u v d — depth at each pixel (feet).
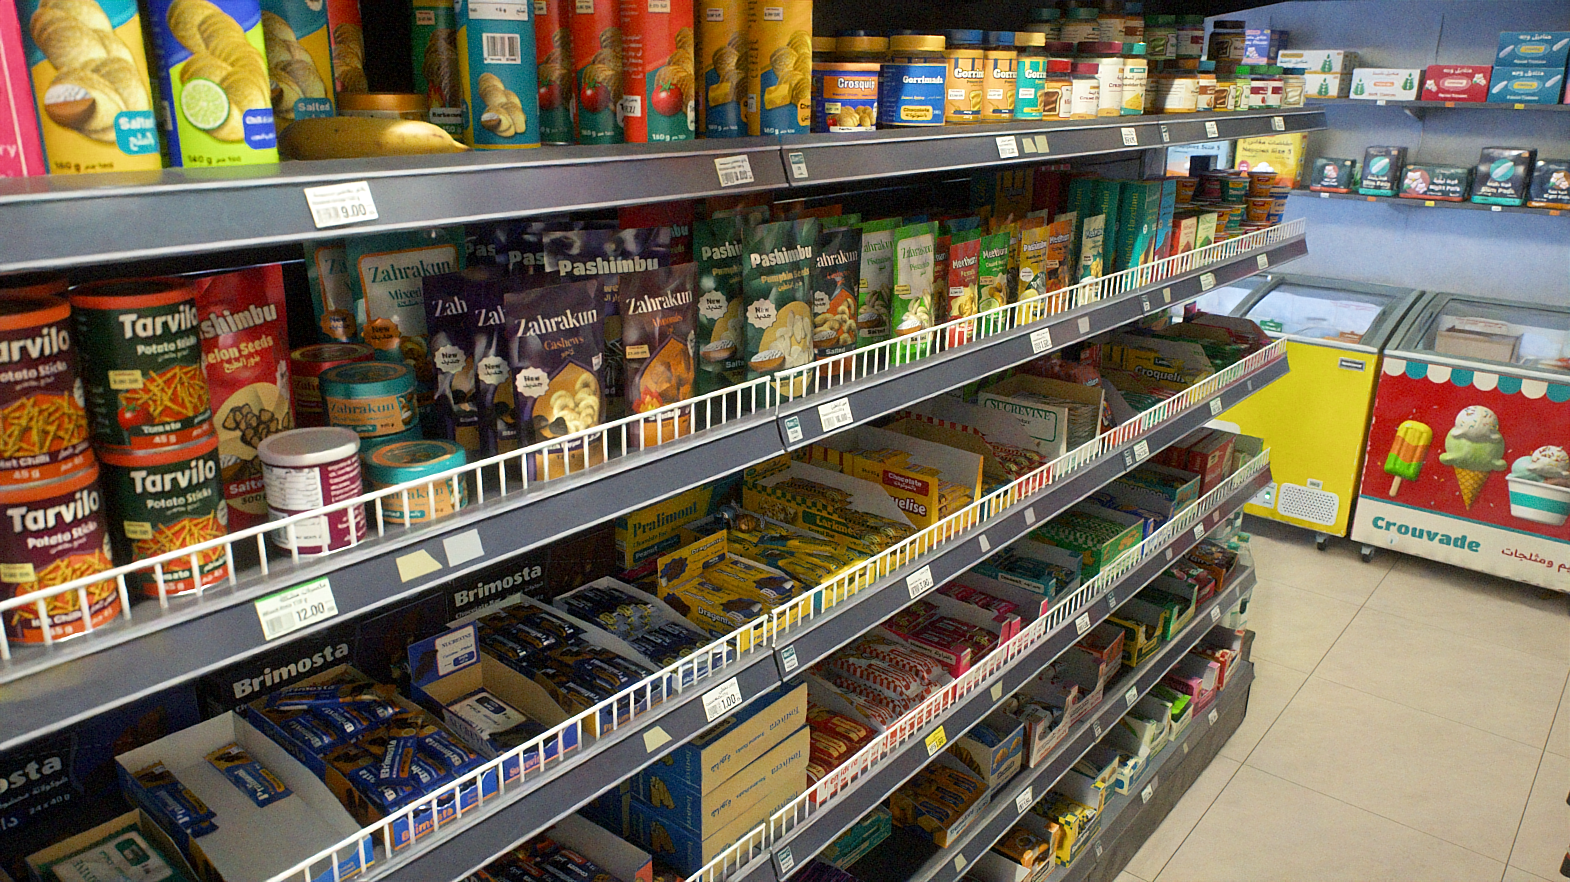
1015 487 5.981
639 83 3.491
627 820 4.830
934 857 6.178
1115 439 6.977
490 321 3.505
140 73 2.360
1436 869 8.422
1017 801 6.709
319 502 2.886
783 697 4.752
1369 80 13.688
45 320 2.322
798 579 4.842
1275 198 8.623
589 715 3.855
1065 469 6.487
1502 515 12.516
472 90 3.293
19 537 2.386
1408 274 14.740
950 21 6.992
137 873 2.993
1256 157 14.721
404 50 4.238
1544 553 12.339
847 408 4.459
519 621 4.358
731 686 4.257
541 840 4.589
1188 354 8.319
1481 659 11.473
